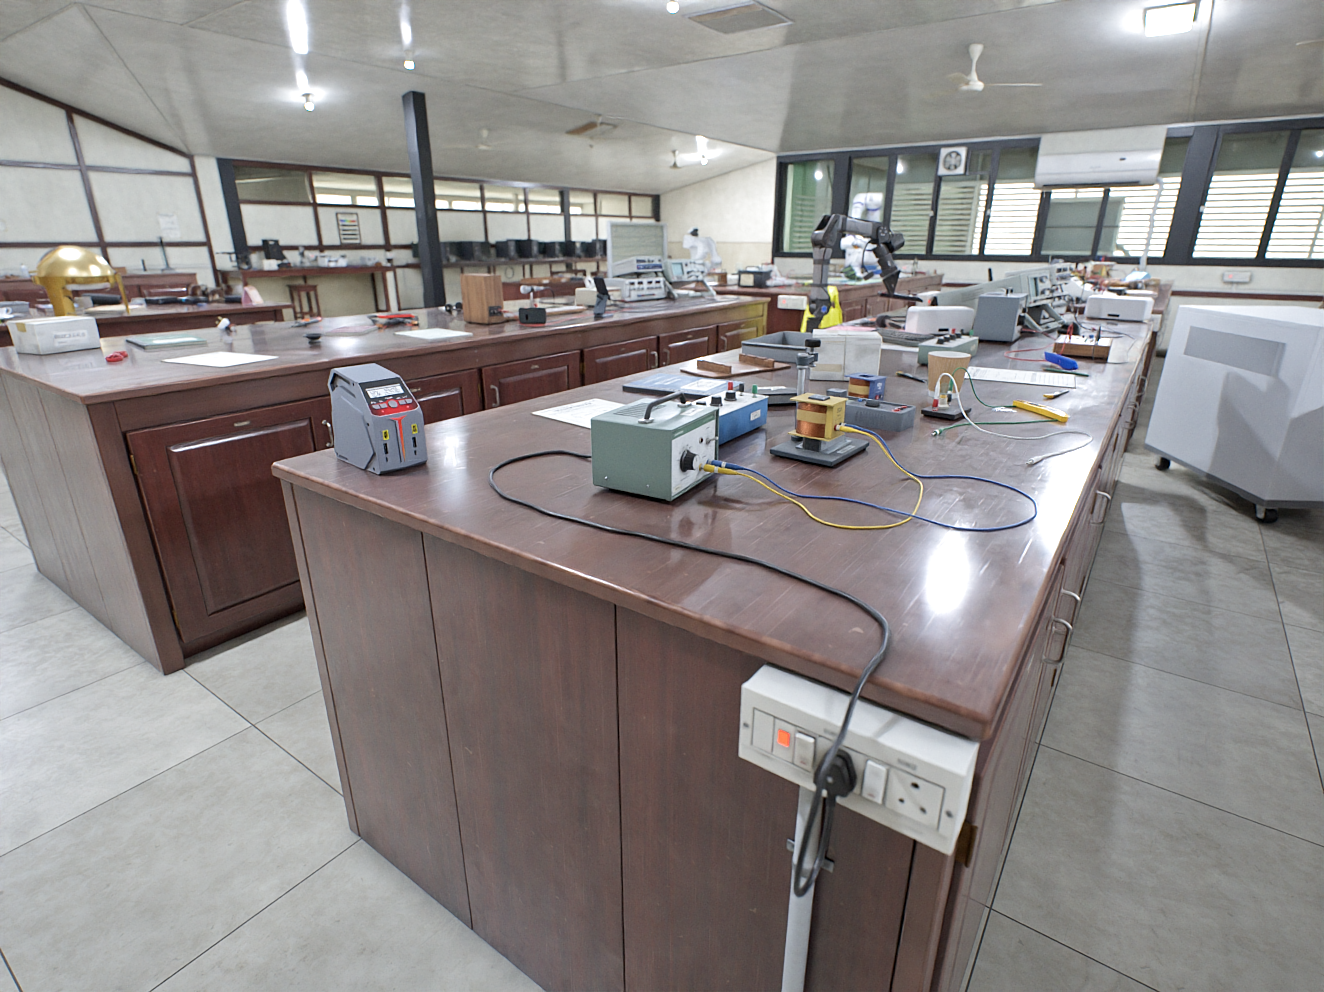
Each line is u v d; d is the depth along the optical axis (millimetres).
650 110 8765
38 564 2777
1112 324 3361
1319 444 3134
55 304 4297
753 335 4748
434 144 10328
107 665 2201
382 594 1193
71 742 1866
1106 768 1781
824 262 2684
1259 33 5454
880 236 2734
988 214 8568
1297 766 1789
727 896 886
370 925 1372
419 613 1138
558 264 14786
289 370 2250
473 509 1062
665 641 823
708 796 854
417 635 1162
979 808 738
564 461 1290
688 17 5708
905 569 872
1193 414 3733
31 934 1353
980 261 8742
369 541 1168
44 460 2268
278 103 7926
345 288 11059
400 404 1217
